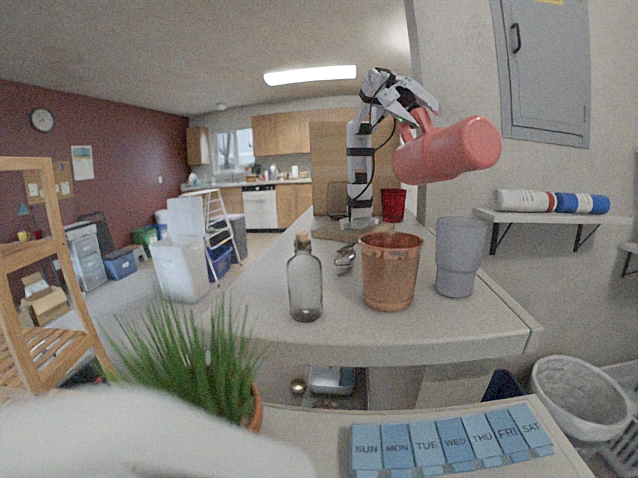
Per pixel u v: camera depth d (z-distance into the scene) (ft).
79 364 2.793
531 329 0.686
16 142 5.011
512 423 0.555
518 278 2.208
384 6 4.762
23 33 3.124
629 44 1.303
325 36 6.523
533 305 2.252
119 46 4.980
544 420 0.584
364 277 0.983
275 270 1.419
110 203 9.498
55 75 5.178
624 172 1.665
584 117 1.614
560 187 1.884
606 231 1.870
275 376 4.186
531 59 1.588
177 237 7.501
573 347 2.295
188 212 7.300
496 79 1.750
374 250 0.895
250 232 14.961
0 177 4.655
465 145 0.754
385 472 0.560
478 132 0.743
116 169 9.710
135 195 11.139
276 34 6.231
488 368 0.887
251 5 4.605
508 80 1.717
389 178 2.665
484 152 0.752
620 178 1.693
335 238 1.935
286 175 14.596
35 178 5.796
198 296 6.979
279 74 9.564
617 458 1.547
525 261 2.149
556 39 1.468
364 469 0.522
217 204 14.454
